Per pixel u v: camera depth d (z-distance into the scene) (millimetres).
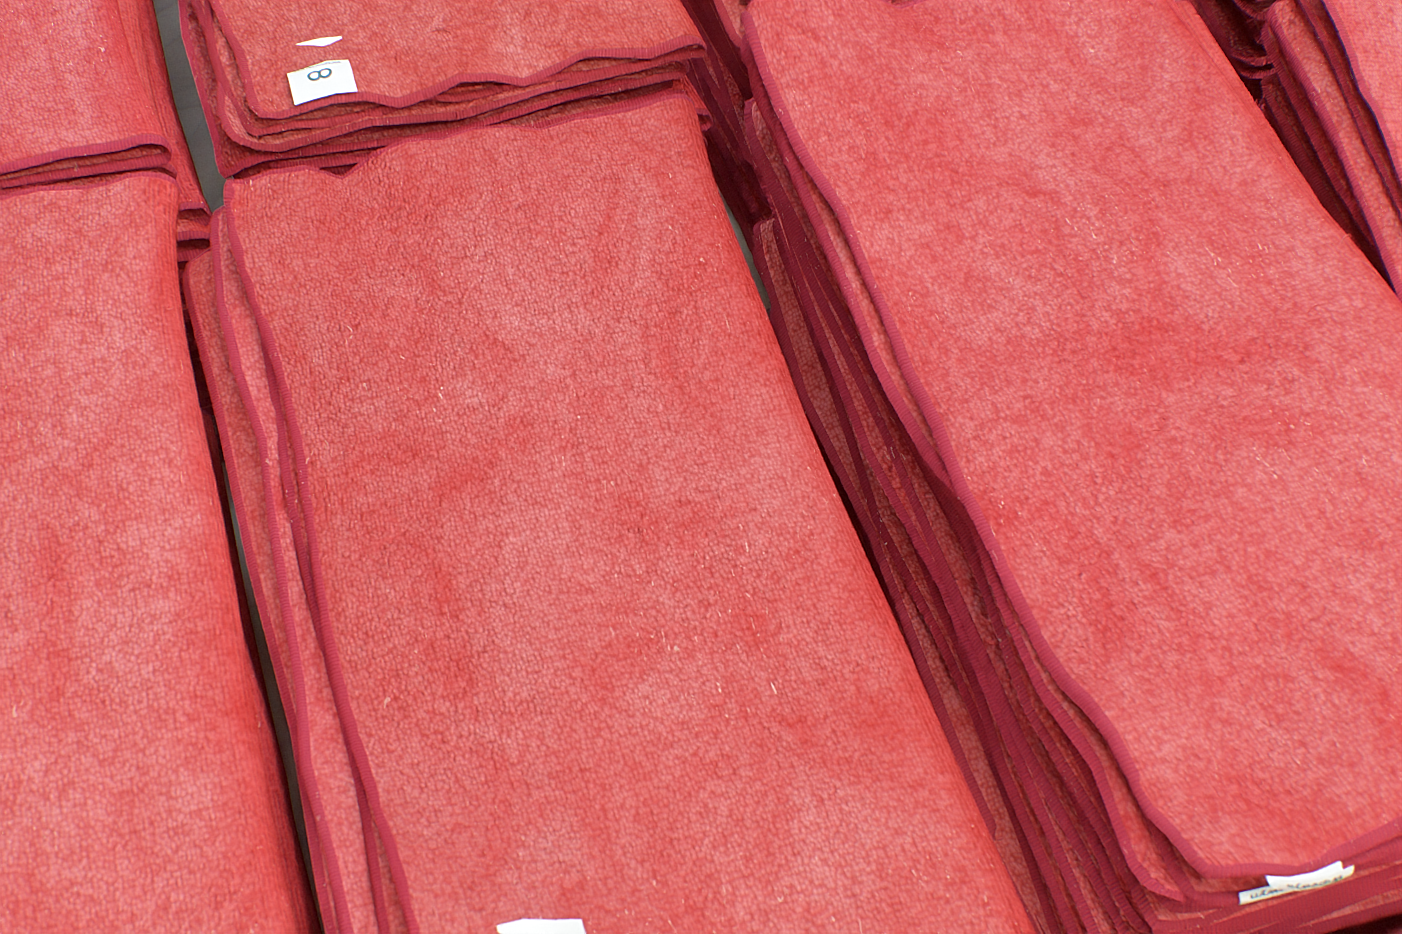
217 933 657
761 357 830
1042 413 784
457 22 945
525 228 861
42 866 672
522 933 666
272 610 784
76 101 897
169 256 824
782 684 746
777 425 812
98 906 664
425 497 786
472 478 790
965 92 872
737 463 798
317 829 721
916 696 747
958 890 701
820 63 861
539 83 936
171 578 736
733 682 745
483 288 845
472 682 739
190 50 963
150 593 733
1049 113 878
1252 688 719
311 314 838
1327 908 739
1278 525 758
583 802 712
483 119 937
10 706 705
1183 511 760
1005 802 819
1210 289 823
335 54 926
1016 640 748
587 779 717
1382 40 918
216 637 721
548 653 744
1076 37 906
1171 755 701
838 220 828
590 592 763
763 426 811
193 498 755
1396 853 705
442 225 863
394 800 706
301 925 718
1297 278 829
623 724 728
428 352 824
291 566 781
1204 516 758
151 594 733
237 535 1005
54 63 911
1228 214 850
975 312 817
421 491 788
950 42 887
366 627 752
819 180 838
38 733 701
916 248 830
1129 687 715
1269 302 821
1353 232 944
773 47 856
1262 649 728
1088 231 836
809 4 869
